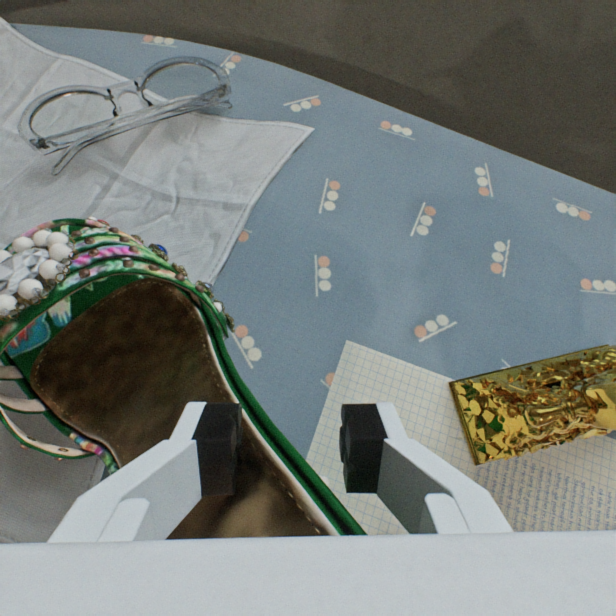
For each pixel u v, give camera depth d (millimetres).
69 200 233
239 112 260
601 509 196
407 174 252
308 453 197
